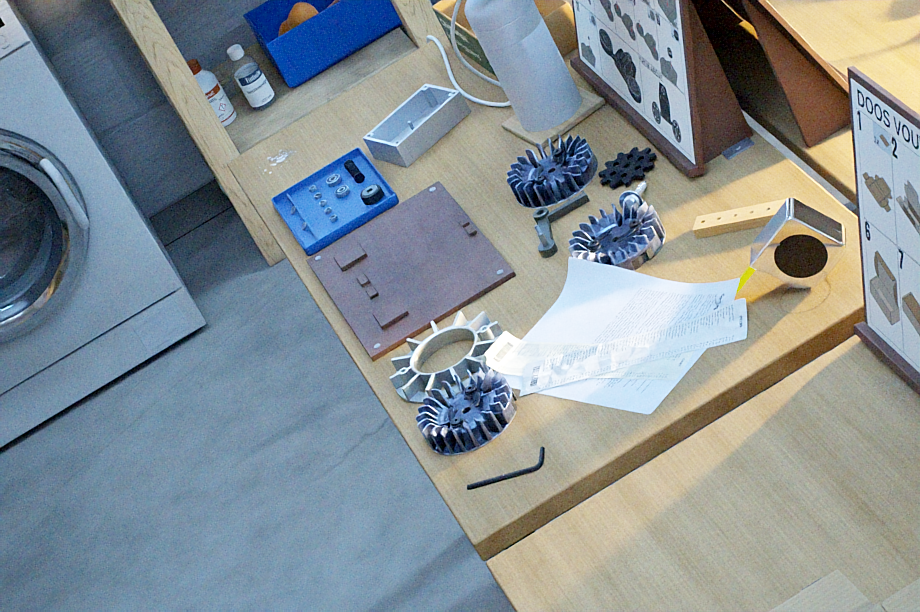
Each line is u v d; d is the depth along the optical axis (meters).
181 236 5.645
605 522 2.857
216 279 5.423
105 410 5.192
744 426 2.885
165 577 4.631
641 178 3.389
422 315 3.349
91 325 5.175
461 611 4.187
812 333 2.968
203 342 5.238
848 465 2.754
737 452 2.854
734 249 3.173
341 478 4.638
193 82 5.142
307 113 5.261
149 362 5.269
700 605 2.679
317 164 3.827
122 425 5.117
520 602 2.811
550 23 3.730
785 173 3.258
